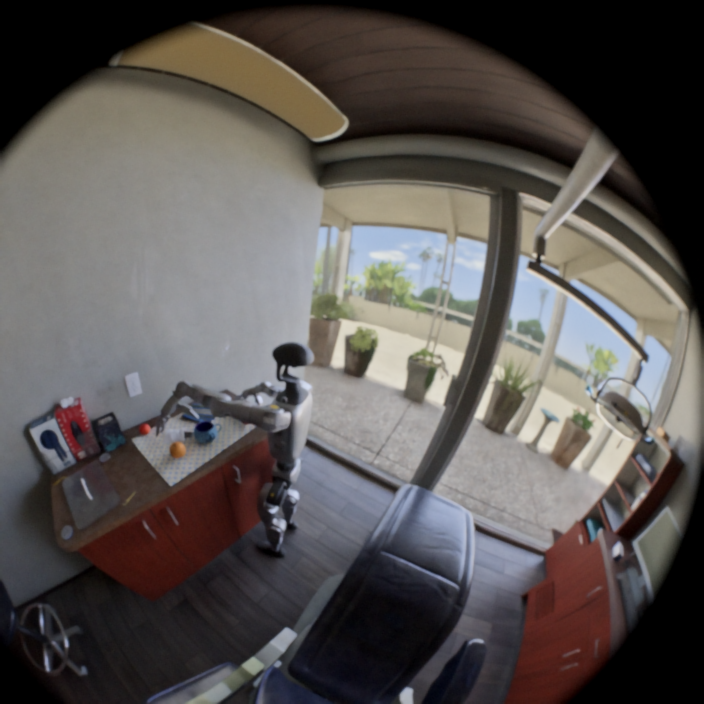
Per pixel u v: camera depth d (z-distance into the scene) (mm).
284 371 823
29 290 288
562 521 1193
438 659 536
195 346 1081
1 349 244
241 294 1186
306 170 1043
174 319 921
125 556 538
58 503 413
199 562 944
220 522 999
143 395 917
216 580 996
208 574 1018
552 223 206
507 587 840
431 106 309
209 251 902
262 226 1064
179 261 805
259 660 354
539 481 1825
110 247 514
